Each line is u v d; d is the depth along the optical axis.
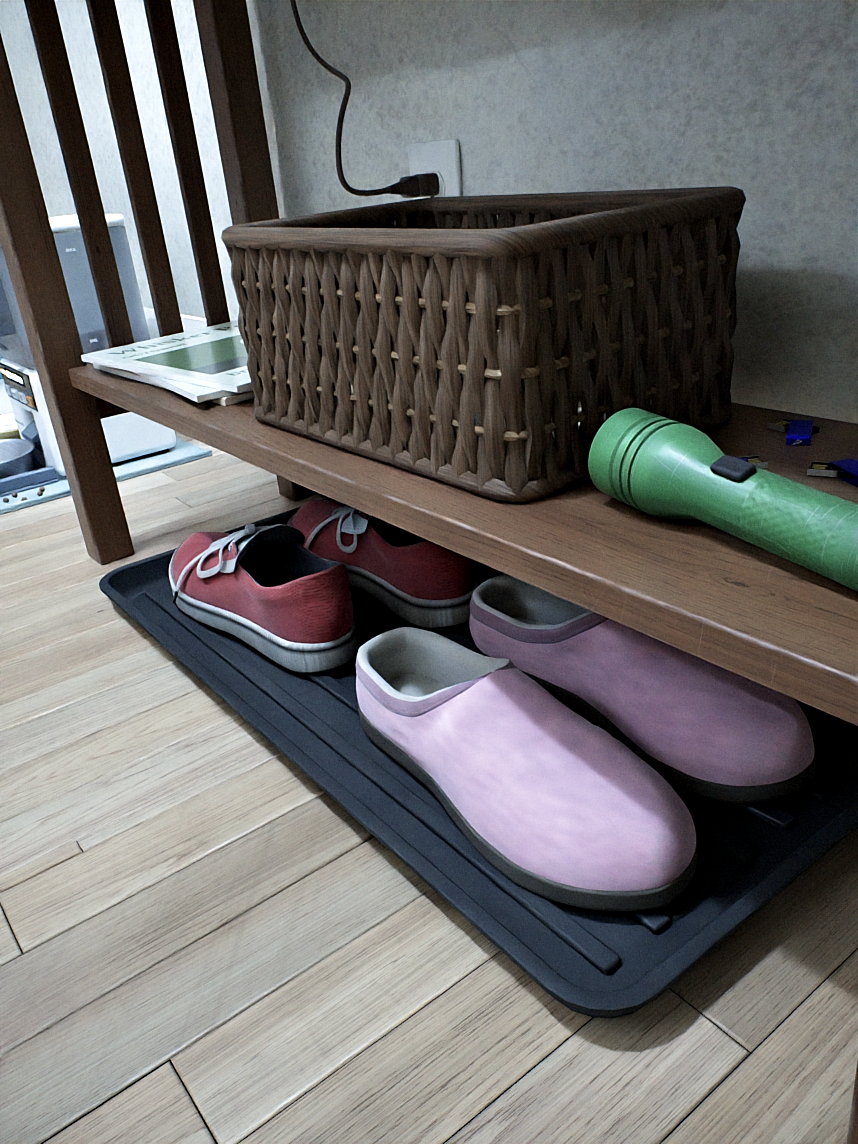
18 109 0.812
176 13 1.081
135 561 0.980
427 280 0.449
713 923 0.434
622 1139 0.375
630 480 0.413
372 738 0.621
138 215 0.912
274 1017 0.443
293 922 0.496
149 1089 0.416
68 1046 0.440
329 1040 0.429
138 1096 0.413
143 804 0.601
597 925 0.470
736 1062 0.401
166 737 0.669
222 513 1.090
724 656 0.333
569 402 0.456
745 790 0.525
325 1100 0.402
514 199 0.622
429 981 0.453
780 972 0.439
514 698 0.524
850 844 0.511
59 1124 0.404
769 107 0.550
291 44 0.917
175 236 1.288
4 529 1.109
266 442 0.601
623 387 0.478
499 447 0.450
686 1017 0.422
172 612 0.837
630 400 0.483
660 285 0.469
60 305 0.878
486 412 0.446
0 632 0.854
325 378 0.555
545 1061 0.409
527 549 0.408
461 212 0.667
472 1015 0.434
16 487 1.218
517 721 0.515
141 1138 0.396
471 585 0.752
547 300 0.426
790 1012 0.421
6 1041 0.446
